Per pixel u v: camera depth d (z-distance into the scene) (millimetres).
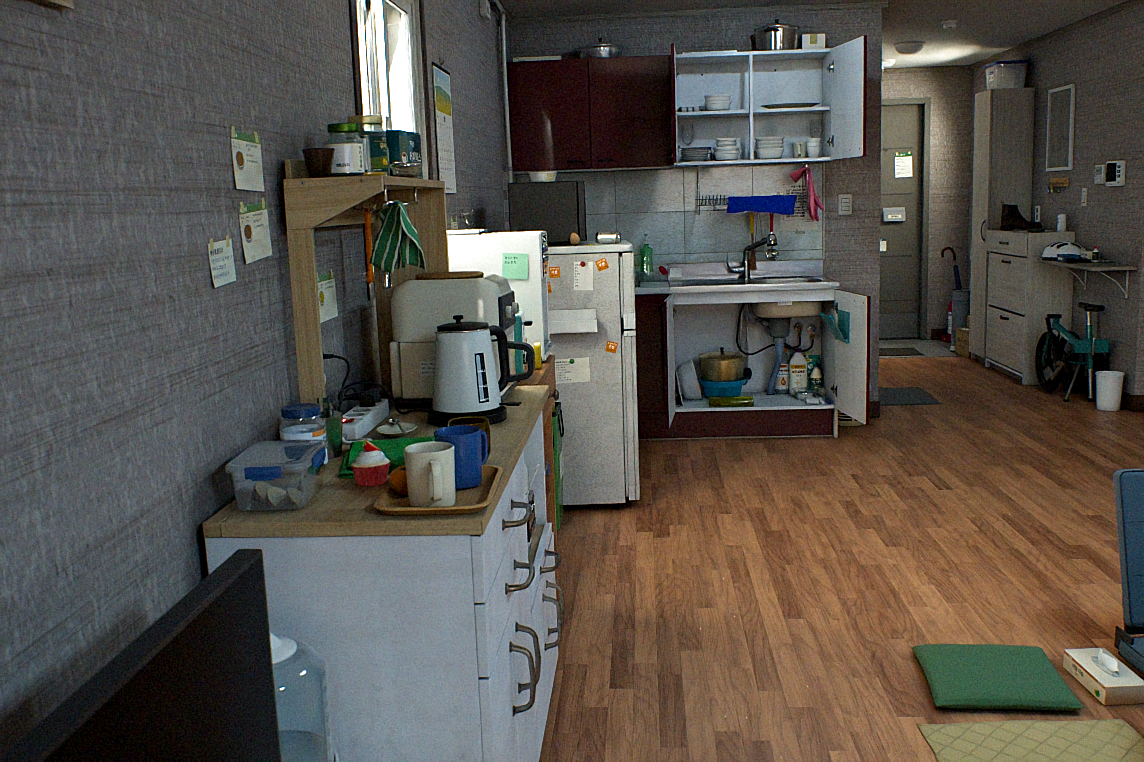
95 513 1384
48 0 1266
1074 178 6925
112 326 1441
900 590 3540
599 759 2536
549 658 2690
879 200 6055
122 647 1445
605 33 5999
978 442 5560
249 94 1971
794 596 3525
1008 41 7588
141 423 1519
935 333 9408
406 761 1722
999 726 2607
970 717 2665
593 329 4374
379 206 2753
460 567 1658
